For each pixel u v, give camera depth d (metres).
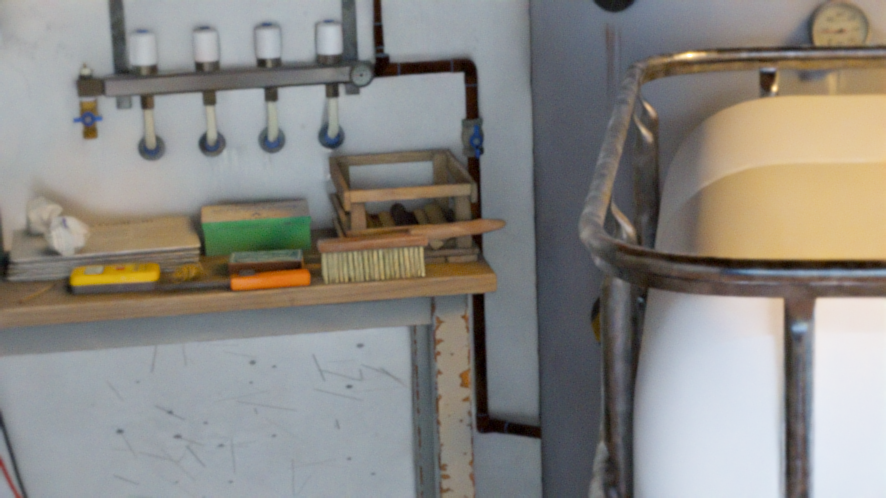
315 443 3.394
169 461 3.365
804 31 2.598
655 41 2.659
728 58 2.338
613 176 1.677
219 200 3.268
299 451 3.393
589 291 2.834
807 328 1.377
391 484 3.432
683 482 1.472
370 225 3.037
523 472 3.461
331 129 3.192
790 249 1.530
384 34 3.240
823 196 1.702
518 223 3.350
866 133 1.972
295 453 3.393
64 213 3.083
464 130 3.214
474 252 2.939
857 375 1.419
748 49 2.337
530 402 3.431
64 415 3.319
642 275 1.409
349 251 2.850
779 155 1.886
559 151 2.845
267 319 2.879
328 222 3.303
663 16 2.643
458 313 2.912
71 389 3.310
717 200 1.772
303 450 3.394
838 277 1.347
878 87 2.635
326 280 2.846
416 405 3.217
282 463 3.394
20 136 3.197
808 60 2.333
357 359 3.368
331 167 3.106
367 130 3.275
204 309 2.815
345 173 3.138
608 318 1.539
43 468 3.336
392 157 3.165
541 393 3.067
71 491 3.353
